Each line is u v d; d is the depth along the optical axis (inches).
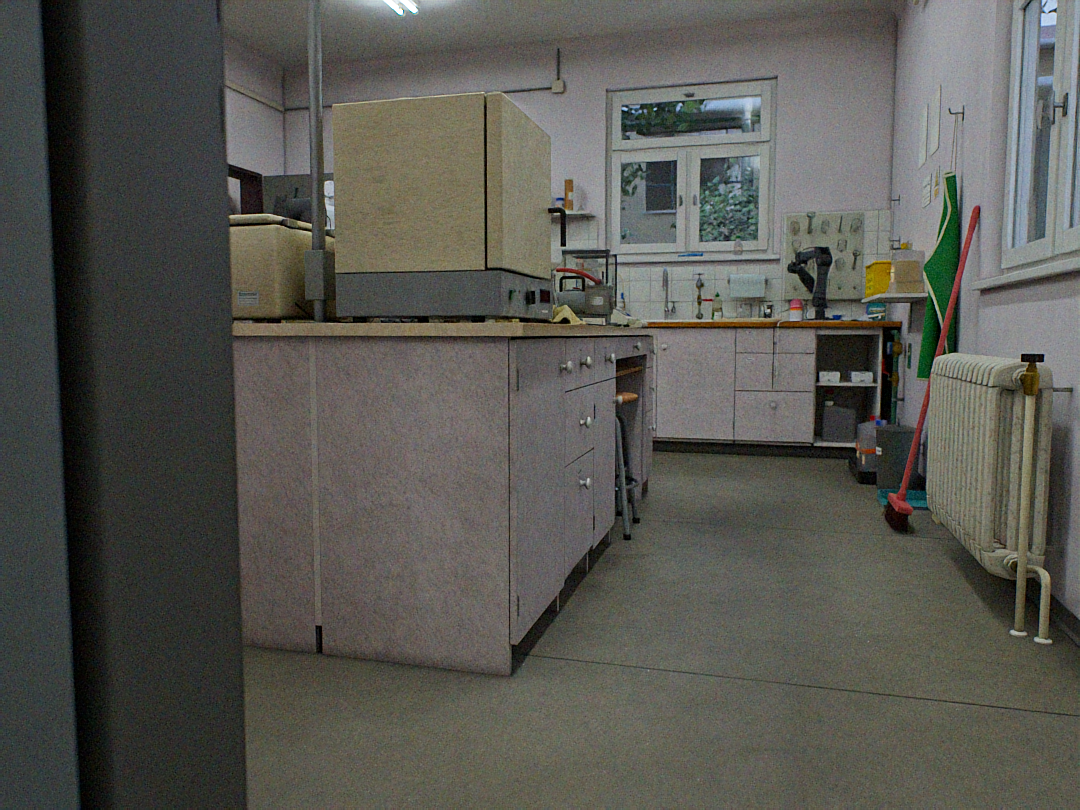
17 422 19.82
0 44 19.16
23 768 20.20
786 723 64.05
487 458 71.67
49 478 20.75
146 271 24.46
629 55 226.53
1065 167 92.40
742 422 202.16
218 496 27.93
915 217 176.02
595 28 220.19
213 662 27.87
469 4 204.17
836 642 80.84
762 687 70.56
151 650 25.02
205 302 27.06
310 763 58.05
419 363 72.68
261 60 243.10
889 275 165.41
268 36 226.32
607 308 120.73
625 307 232.16
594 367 102.34
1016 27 112.26
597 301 121.02
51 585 20.88
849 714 65.57
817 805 52.93
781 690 69.97
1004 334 108.29
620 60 227.29
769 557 111.45
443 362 72.05
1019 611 82.50
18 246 19.74
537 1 202.29
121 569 23.77
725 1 202.20
